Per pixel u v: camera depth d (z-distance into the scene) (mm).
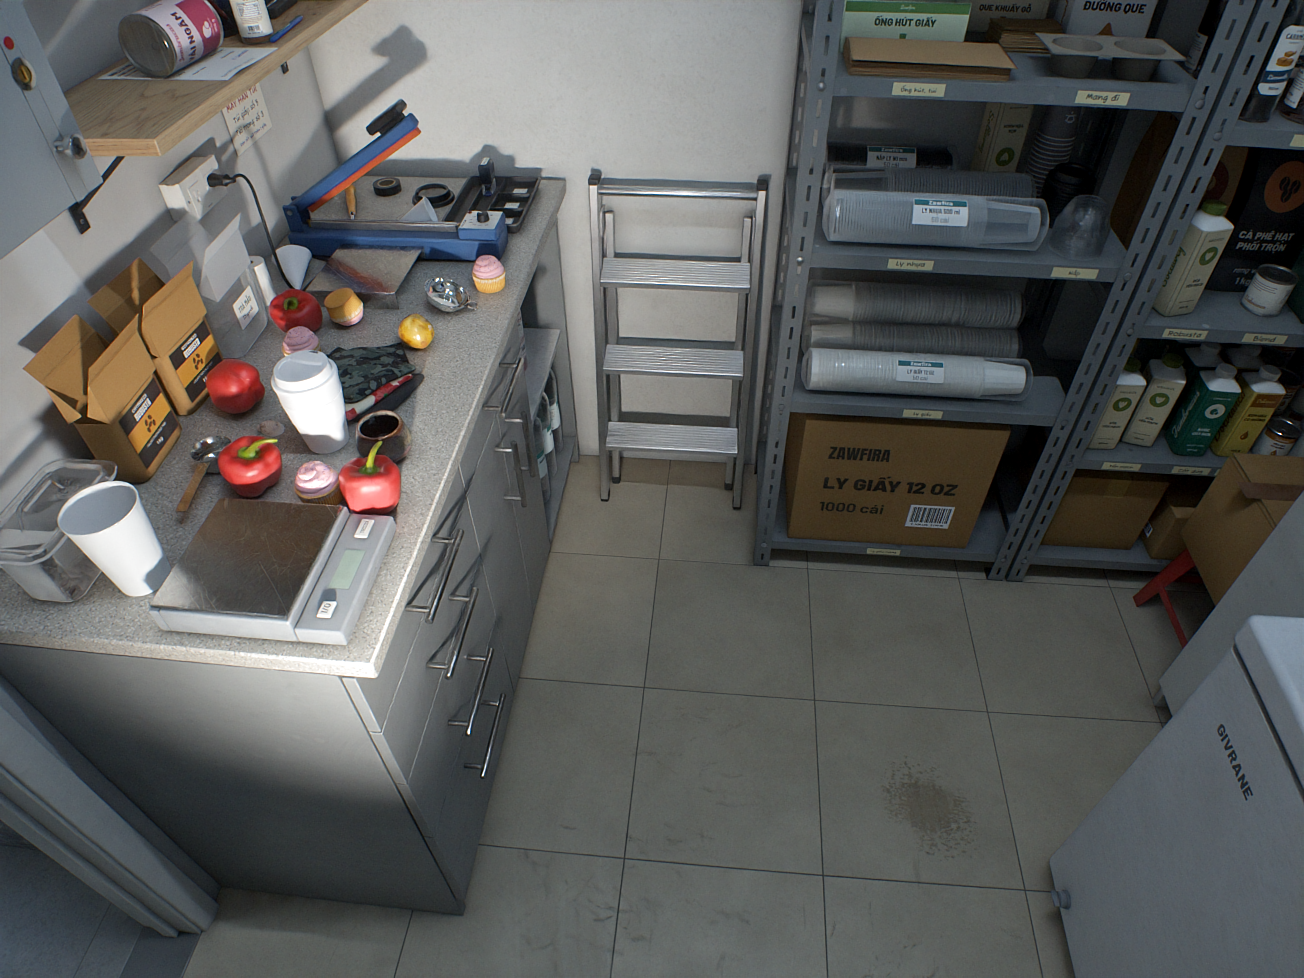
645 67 1705
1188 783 1122
